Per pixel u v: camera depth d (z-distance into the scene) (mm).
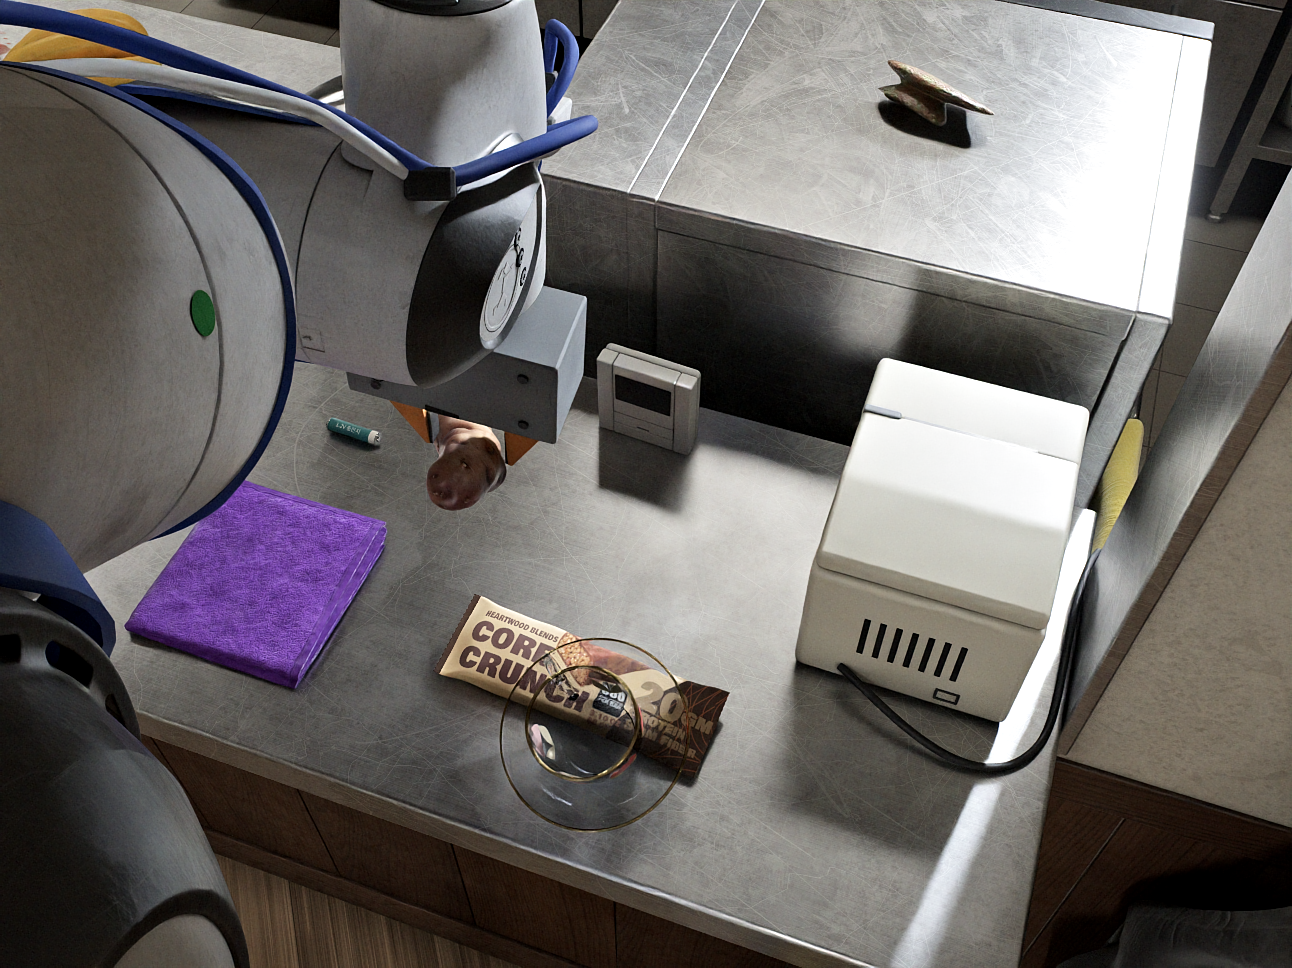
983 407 829
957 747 811
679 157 958
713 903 749
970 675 784
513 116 520
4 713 159
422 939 1730
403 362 490
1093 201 927
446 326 483
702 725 806
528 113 533
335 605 867
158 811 169
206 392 256
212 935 173
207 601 868
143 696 832
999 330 909
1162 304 860
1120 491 1249
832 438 1058
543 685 763
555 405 673
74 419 215
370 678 841
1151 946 884
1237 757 792
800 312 962
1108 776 854
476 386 677
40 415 206
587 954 1581
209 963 167
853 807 786
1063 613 874
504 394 676
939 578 740
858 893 753
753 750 810
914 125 982
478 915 1614
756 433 973
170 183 256
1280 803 814
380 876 1631
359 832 1522
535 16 518
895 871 761
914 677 807
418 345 483
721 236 929
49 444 210
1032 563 741
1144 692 774
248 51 1545
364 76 484
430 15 479
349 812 1478
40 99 239
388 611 873
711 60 1035
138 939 152
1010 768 798
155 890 158
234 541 899
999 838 774
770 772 800
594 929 1496
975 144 968
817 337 976
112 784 163
